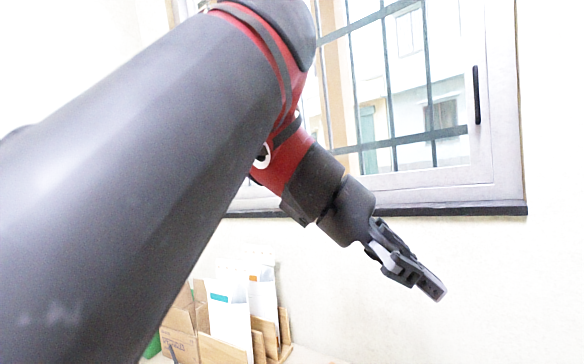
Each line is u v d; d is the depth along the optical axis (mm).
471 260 606
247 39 164
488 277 593
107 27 1132
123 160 104
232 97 144
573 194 504
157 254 108
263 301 864
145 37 1224
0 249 80
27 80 923
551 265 534
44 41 967
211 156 130
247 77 155
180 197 116
